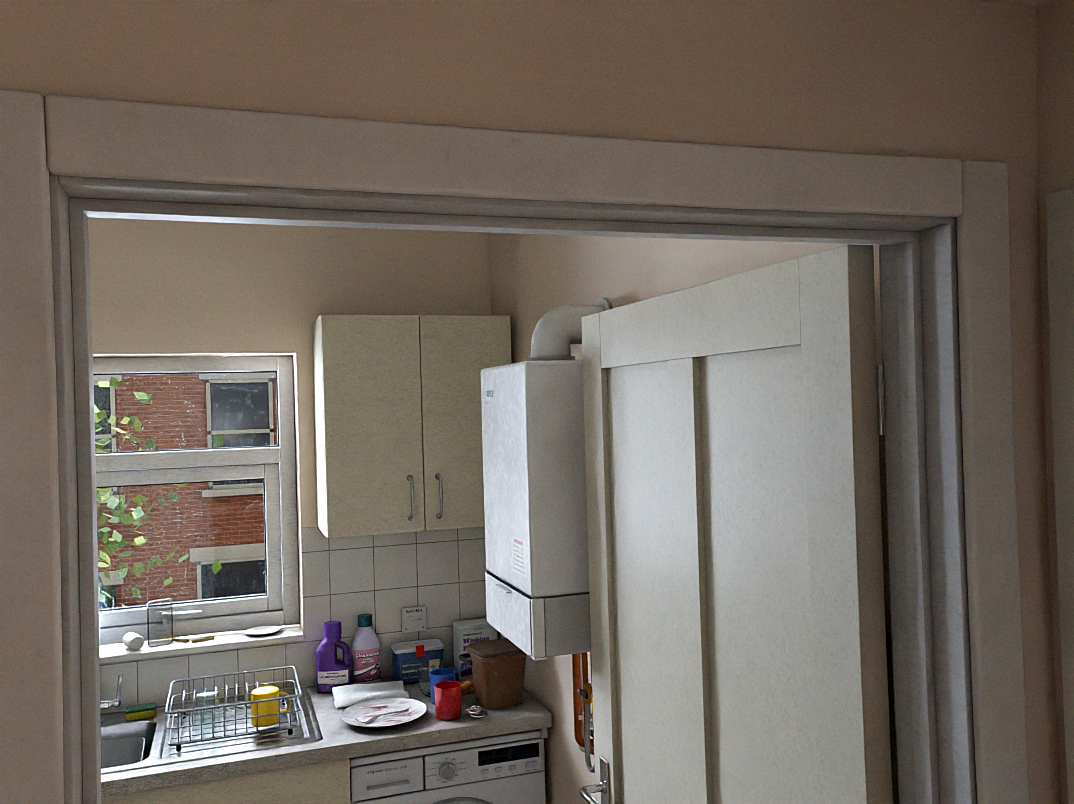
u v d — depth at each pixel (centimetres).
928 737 111.5
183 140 79.5
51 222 77.7
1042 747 110.6
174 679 301.1
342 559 318.4
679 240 197.3
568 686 270.0
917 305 111.7
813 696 127.3
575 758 266.2
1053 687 111.3
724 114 98.2
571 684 267.6
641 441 180.5
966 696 107.3
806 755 131.7
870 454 118.5
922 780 112.7
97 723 83.4
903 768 117.5
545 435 210.5
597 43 93.6
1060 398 107.4
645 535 179.9
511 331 314.1
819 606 125.3
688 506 160.0
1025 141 110.9
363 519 289.7
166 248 302.5
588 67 93.3
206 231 306.5
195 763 249.7
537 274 286.6
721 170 96.2
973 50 108.6
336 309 319.5
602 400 195.4
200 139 80.0
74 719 78.9
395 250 326.3
